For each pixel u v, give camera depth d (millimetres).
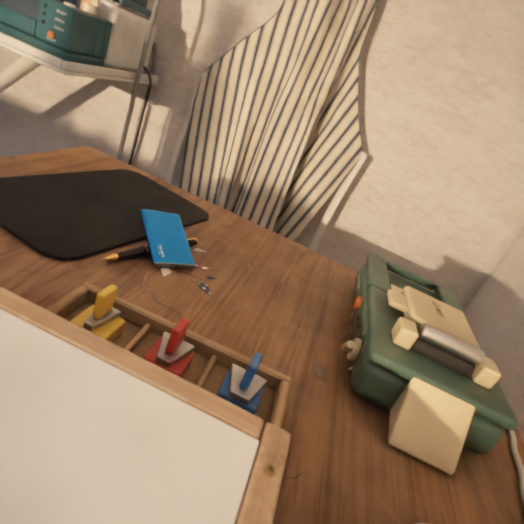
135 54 978
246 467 190
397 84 1004
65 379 194
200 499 169
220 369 343
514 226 1057
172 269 465
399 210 1111
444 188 1064
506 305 967
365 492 299
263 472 191
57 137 1277
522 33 910
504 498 350
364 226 1149
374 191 1109
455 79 971
